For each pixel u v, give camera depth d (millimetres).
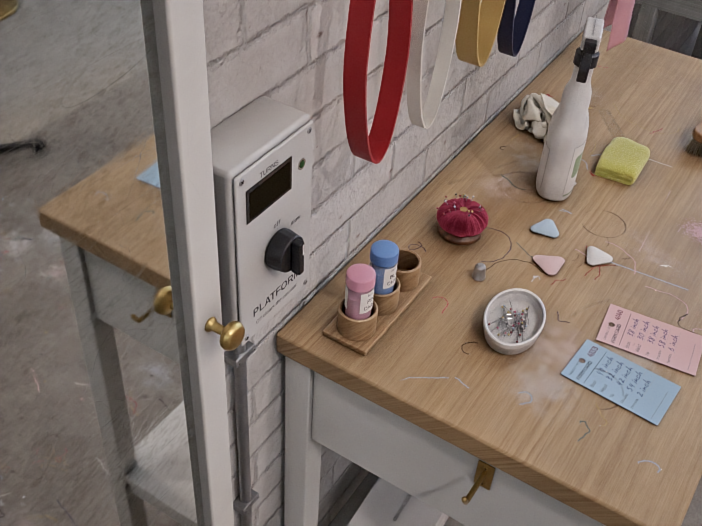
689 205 1356
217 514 1031
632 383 1076
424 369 1075
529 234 1282
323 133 1014
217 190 780
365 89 878
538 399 1049
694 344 1130
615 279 1218
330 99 995
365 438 1160
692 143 1464
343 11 942
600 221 1314
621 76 1649
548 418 1028
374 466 1184
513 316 1136
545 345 1117
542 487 985
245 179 779
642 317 1162
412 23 954
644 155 1416
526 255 1247
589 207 1339
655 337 1137
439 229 1266
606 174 1395
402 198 1309
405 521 1510
